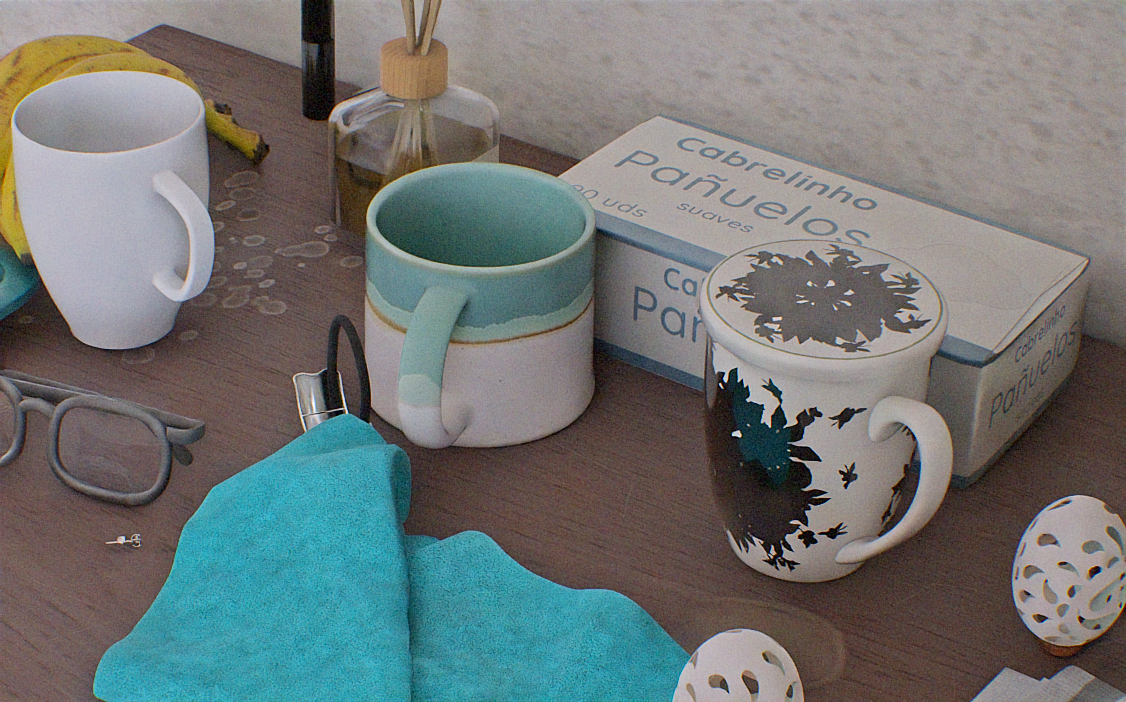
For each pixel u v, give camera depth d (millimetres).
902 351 841
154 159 975
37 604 890
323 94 1225
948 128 1087
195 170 998
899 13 1075
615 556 922
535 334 960
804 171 1063
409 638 874
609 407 1011
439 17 1241
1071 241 1074
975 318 957
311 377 987
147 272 1004
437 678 843
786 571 905
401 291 957
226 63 1293
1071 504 844
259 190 1169
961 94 1074
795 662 870
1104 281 1073
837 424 853
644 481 965
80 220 982
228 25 1336
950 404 945
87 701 844
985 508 953
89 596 895
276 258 1113
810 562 898
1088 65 1028
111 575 907
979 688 858
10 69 1113
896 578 913
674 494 958
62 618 884
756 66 1136
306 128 1227
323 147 1209
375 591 867
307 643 851
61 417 944
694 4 1141
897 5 1073
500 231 1030
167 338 1052
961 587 909
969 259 998
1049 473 974
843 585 909
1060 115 1048
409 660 839
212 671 841
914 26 1073
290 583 880
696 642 877
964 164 1091
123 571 909
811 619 891
